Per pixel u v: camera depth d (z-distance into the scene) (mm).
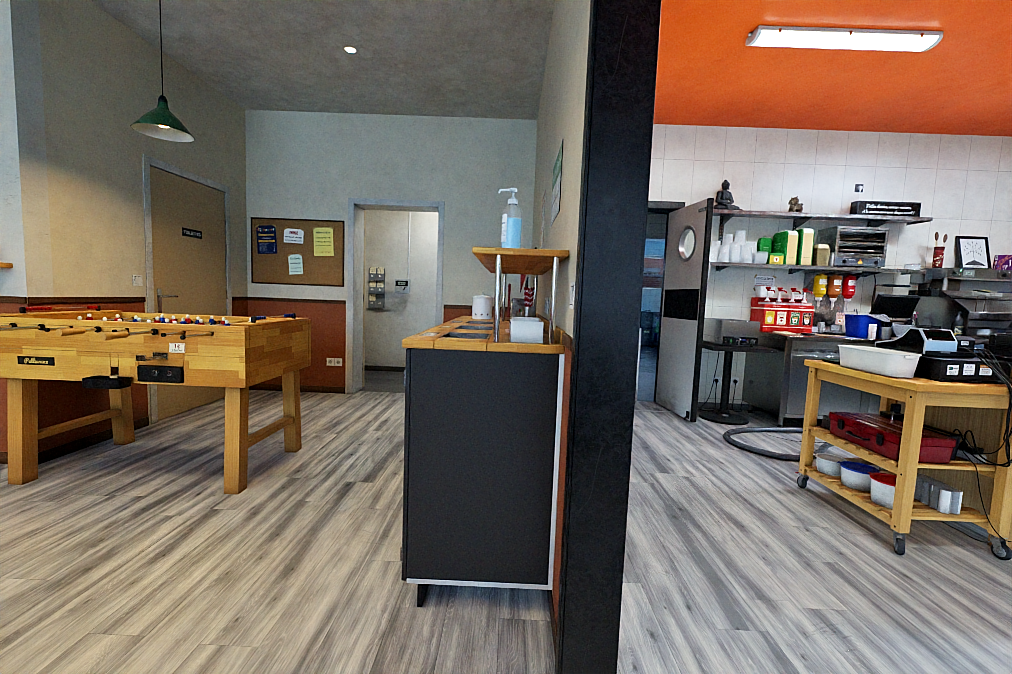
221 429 3442
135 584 1643
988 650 1485
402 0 2739
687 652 1426
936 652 1467
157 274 3500
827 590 1767
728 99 3888
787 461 3226
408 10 2834
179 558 1809
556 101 2250
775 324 4390
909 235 4552
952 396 1995
